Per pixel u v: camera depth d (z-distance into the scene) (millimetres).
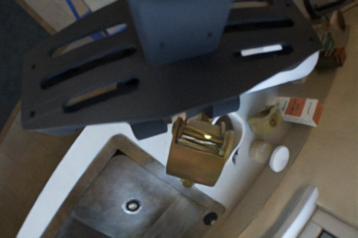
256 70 59
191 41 50
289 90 601
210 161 137
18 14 817
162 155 460
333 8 491
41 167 1087
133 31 62
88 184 398
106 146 401
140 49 60
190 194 512
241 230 515
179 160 143
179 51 54
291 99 509
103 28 64
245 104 530
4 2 741
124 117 54
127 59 59
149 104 55
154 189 641
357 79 491
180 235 540
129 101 56
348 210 308
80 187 391
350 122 443
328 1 477
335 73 592
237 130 350
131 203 614
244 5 470
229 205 587
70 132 75
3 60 845
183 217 591
